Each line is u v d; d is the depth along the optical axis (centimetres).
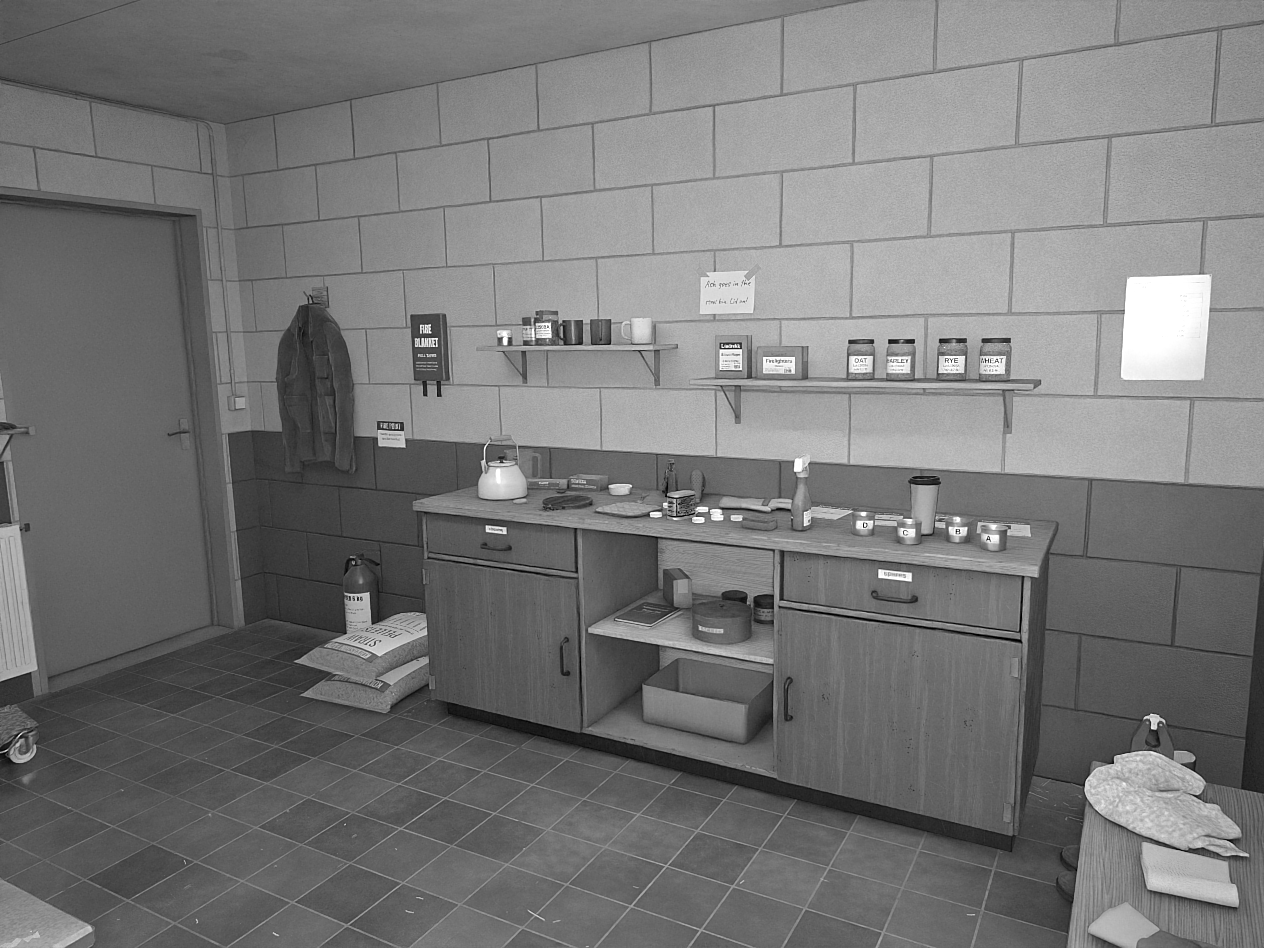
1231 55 243.4
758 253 316.2
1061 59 262.8
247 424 459.3
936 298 289.4
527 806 283.4
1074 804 278.4
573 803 284.6
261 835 269.8
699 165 322.1
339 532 440.6
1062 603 284.2
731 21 305.2
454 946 219.4
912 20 280.9
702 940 219.9
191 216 429.8
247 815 281.2
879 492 307.6
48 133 368.9
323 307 415.6
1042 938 218.3
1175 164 253.1
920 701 252.0
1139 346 263.6
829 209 301.9
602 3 286.0
